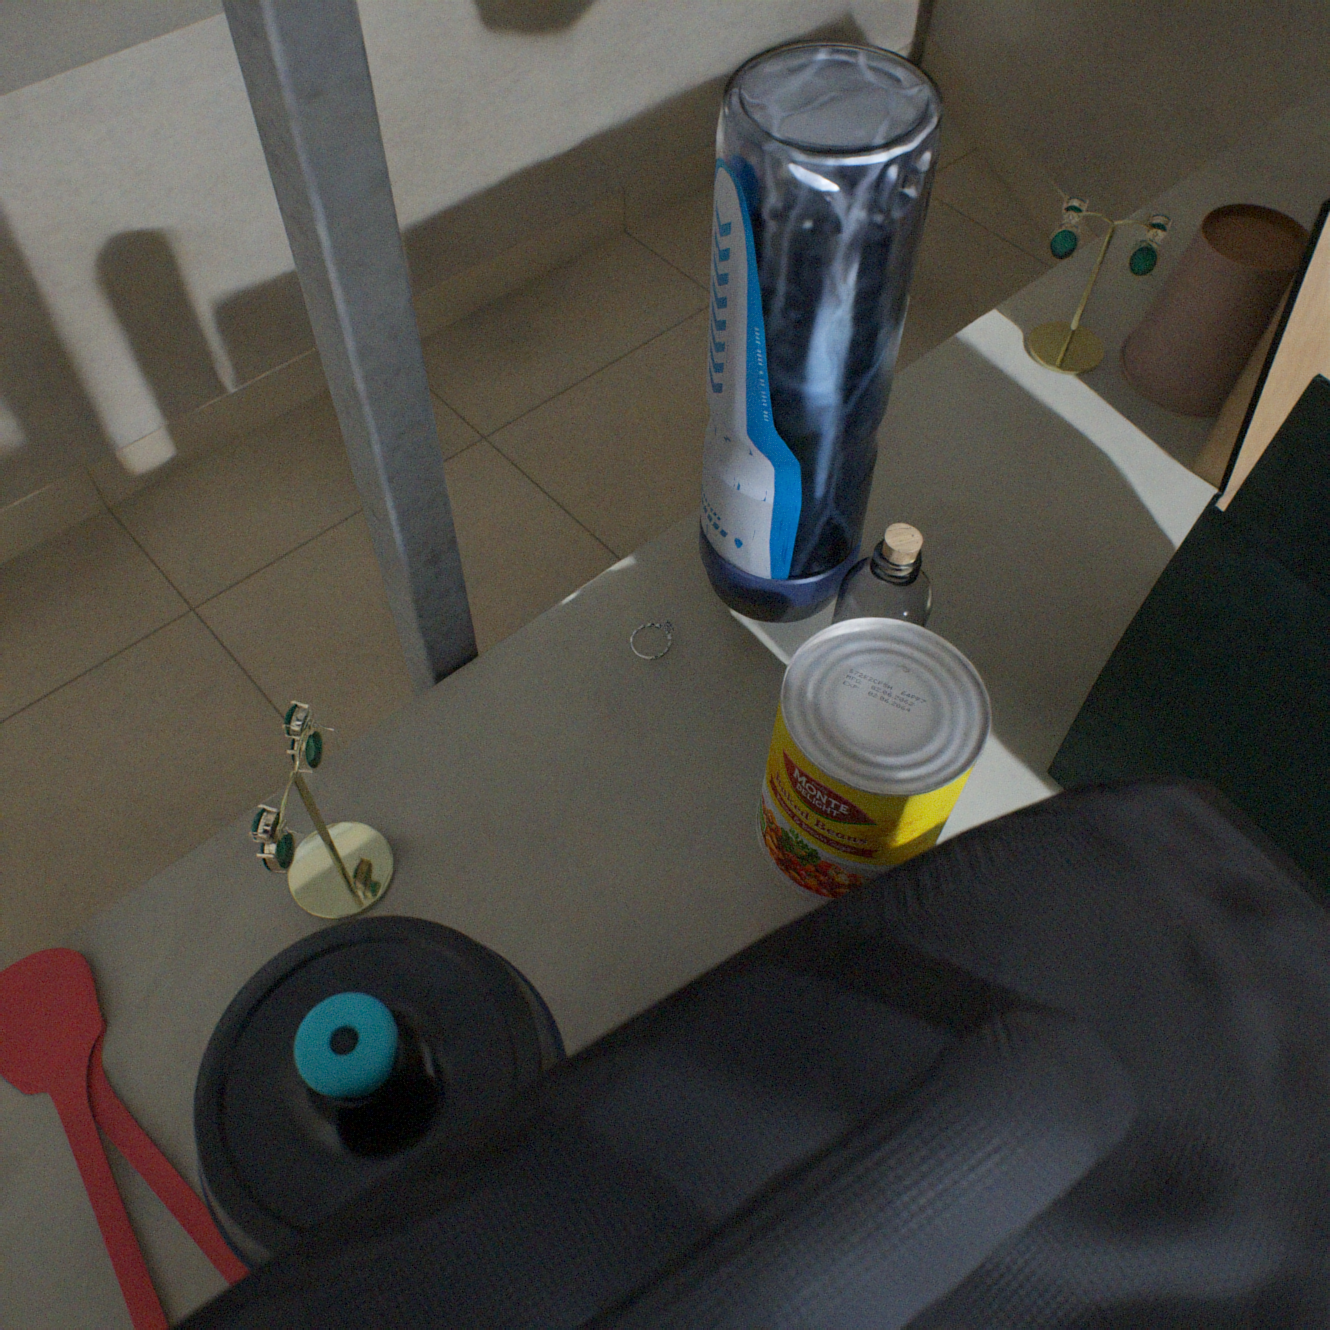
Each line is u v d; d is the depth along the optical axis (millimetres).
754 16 1905
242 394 1679
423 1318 111
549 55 1674
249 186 1484
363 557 1602
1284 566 366
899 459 634
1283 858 201
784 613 530
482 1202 115
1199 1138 131
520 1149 118
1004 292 1941
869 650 441
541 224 1876
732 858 500
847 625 448
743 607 534
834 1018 130
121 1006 460
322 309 391
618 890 491
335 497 1662
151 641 1517
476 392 1787
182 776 1407
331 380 425
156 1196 422
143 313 1495
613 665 555
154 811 1380
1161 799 182
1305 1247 125
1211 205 768
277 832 410
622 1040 131
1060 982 141
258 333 1636
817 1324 88
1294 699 387
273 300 1618
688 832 507
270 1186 209
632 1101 122
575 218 1914
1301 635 373
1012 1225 94
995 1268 116
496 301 1907
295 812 509
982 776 525
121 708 1459
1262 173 789
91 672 1488
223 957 472
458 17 1534
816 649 441
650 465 1708
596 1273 112
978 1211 93
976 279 1959
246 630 1529
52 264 1374
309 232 362
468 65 1592
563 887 491
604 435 1740
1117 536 606
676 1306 89
